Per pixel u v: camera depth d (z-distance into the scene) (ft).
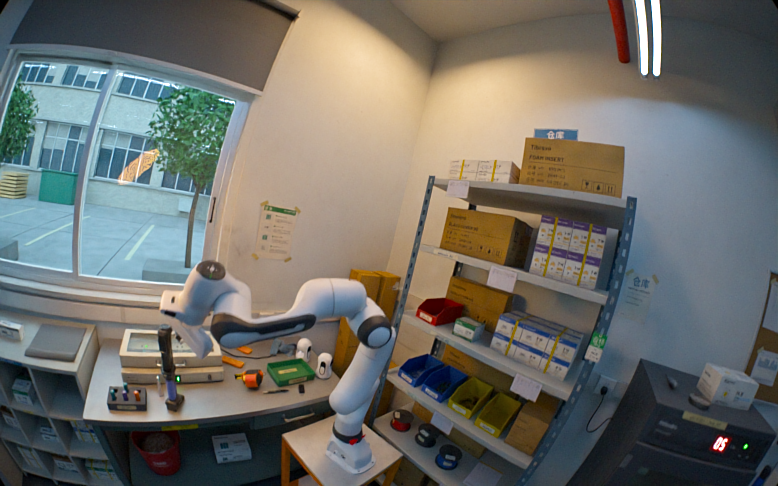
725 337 1.502
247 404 2.748
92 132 2.009
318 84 4.258
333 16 3.971
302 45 3.804
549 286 2.511
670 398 1.327
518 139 4.383
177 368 2.575
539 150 2.871
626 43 2.332
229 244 3.882
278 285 4.655
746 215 1.366
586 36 3.217
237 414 2.516
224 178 3.769
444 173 5.575
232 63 3.090
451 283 4.477
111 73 1.917
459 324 3.454
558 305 3.646
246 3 2.818
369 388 2.667
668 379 1.665
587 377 2.033
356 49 4.544
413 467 3.625
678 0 1.241
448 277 5.242
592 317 3.218
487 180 3.444
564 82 3.680
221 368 2.998
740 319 1.333
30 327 1.167
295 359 4.021
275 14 3.229
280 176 4.255
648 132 2.640
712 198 1.868
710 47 1.266
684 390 1.414
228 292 1.798
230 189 3.710
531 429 2.461
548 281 2.526
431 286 5.518
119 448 1.982
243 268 4.127
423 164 6.035
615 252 2.987
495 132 4.742
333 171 4.952
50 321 1.603
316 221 4.945
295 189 4.505
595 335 2.063
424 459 3.437
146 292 3.124
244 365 3.546
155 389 2.202
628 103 2.842
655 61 1.831
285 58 3.691
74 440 1.214
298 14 3.372
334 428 2.831
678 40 1.789
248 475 3.000
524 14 3.946
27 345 0.934
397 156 5.984
